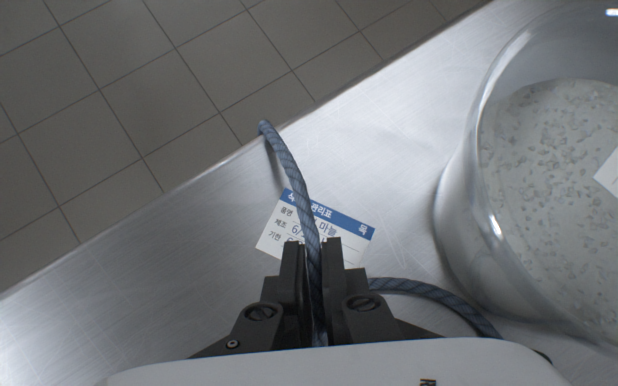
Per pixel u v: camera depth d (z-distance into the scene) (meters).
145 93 1.181
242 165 0.232
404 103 0.244
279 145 0.207
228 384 0.097
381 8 1.277
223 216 0.224
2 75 1.178
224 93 1.190
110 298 0.212
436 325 0.215
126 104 1.171
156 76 1.195
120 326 0.209
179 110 1.173
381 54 1.239
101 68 1.195
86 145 1.138
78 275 0.214
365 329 0.126
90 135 1.145
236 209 0.226
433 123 0.242
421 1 1.288
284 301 0.145
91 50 1.207
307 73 1.215
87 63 1.197
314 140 0.237
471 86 0.249
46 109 1.159
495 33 0.258
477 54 0.254
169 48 1.218
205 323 0.211
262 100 1.189
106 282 0.214
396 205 0.229
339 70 1.221
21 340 0.206
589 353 0.214
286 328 0.140
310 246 0.177
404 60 0.251
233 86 1.196
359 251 0.222
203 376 0.102
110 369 0.204
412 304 0.217
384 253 0.223
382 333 0.123
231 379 0.099
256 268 0.218
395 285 0.214
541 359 0.098
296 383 0.095
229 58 1.217
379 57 1.236
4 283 1.044
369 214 0.228
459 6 1.289
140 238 0.220
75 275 0.214
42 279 0.213
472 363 0.097
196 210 0.225
